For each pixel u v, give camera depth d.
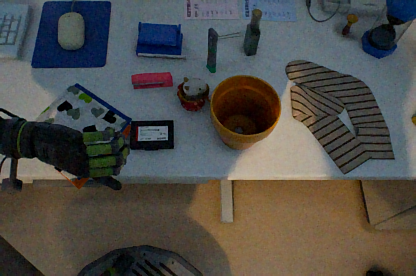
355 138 0.823
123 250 1.153
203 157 0.794
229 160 0.794
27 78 0.866
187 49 0.922
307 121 0.840
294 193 1.515
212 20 0.968
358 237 1.445
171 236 1.420
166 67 0.896
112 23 0.950
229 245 1.413
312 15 0.989
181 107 0.847
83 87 0.858
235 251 1.404
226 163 0.790
